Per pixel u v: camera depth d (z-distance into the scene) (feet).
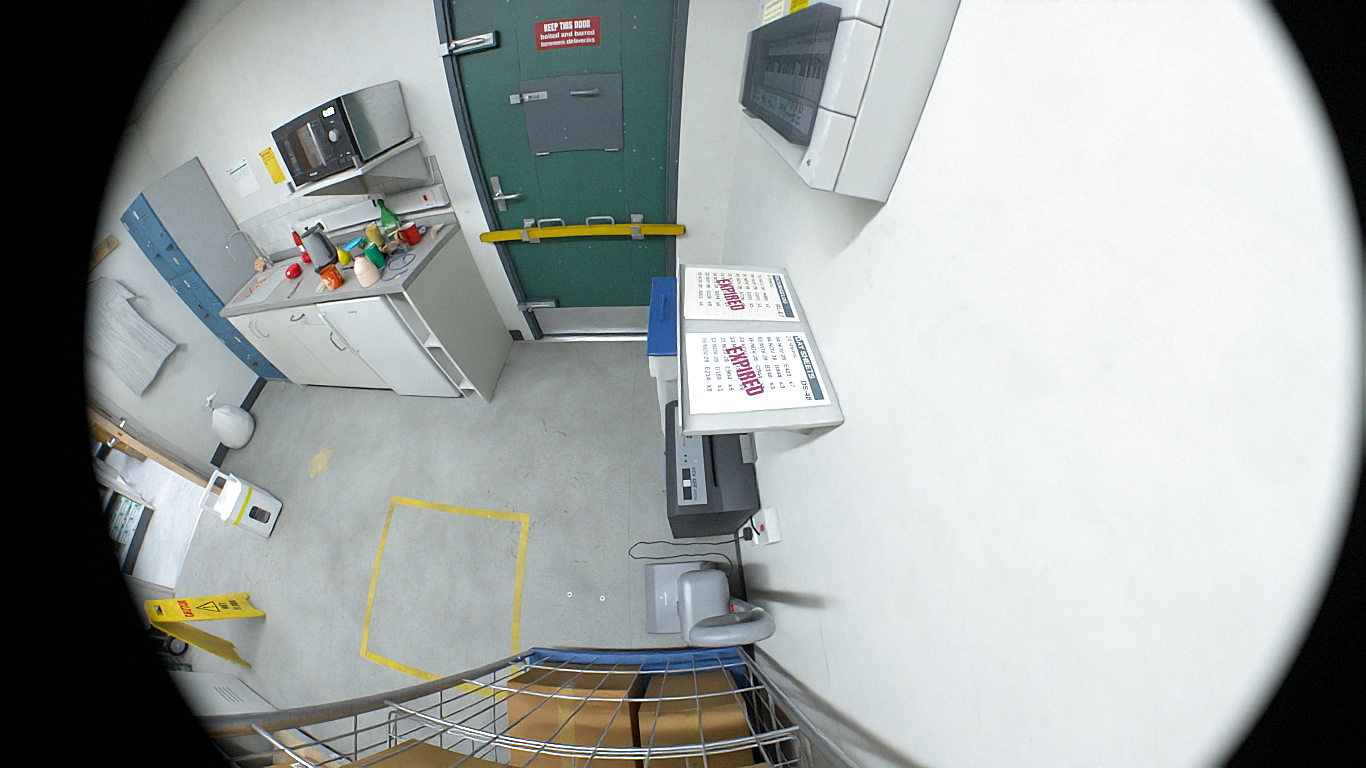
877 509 1.122
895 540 0.984
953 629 0.625
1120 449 0.319
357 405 4.268
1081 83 0.291
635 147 3.782
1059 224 0.439
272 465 2.680
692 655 2.671
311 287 2.542
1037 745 0.225
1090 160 0.334
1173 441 0.220
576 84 2.950
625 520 4.236
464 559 3.279
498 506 3.947
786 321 1.821
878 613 0.997
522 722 1.367
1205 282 0.169
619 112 3.349
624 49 2.754
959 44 0.551
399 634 2.204
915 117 0.790
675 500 2.798
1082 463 0.395
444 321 3.779
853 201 1.286
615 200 4.352
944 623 0.665
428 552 3.153
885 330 1.125
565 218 4.417
